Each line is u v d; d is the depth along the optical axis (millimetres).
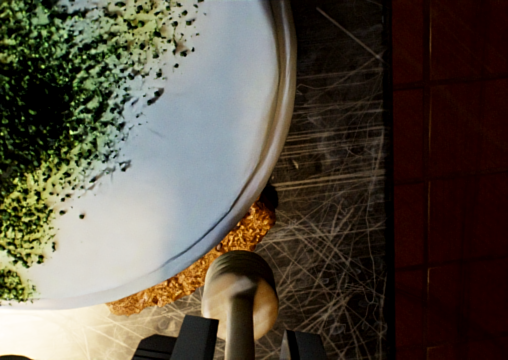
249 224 307
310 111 307
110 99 142
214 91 145
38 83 139
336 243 329
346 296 339
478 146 1321
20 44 137
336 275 335
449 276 1406
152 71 142
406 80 1264
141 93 143
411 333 1439
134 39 139
